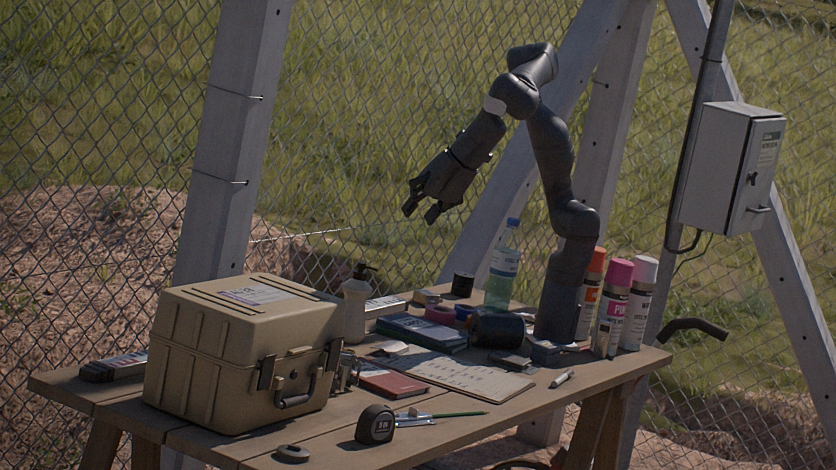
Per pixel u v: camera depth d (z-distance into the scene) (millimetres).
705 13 5651
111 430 3310
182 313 3088
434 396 3574
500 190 5235
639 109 15118
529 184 5292
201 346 3070
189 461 4027
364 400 3441
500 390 3684
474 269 5120
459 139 3671
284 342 3133
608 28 5515
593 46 5448
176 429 3056
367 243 8358
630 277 4153
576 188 5823
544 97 5375
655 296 5061
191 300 3085
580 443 4098
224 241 3926
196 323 3068
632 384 4149
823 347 5483
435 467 4036
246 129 3892
